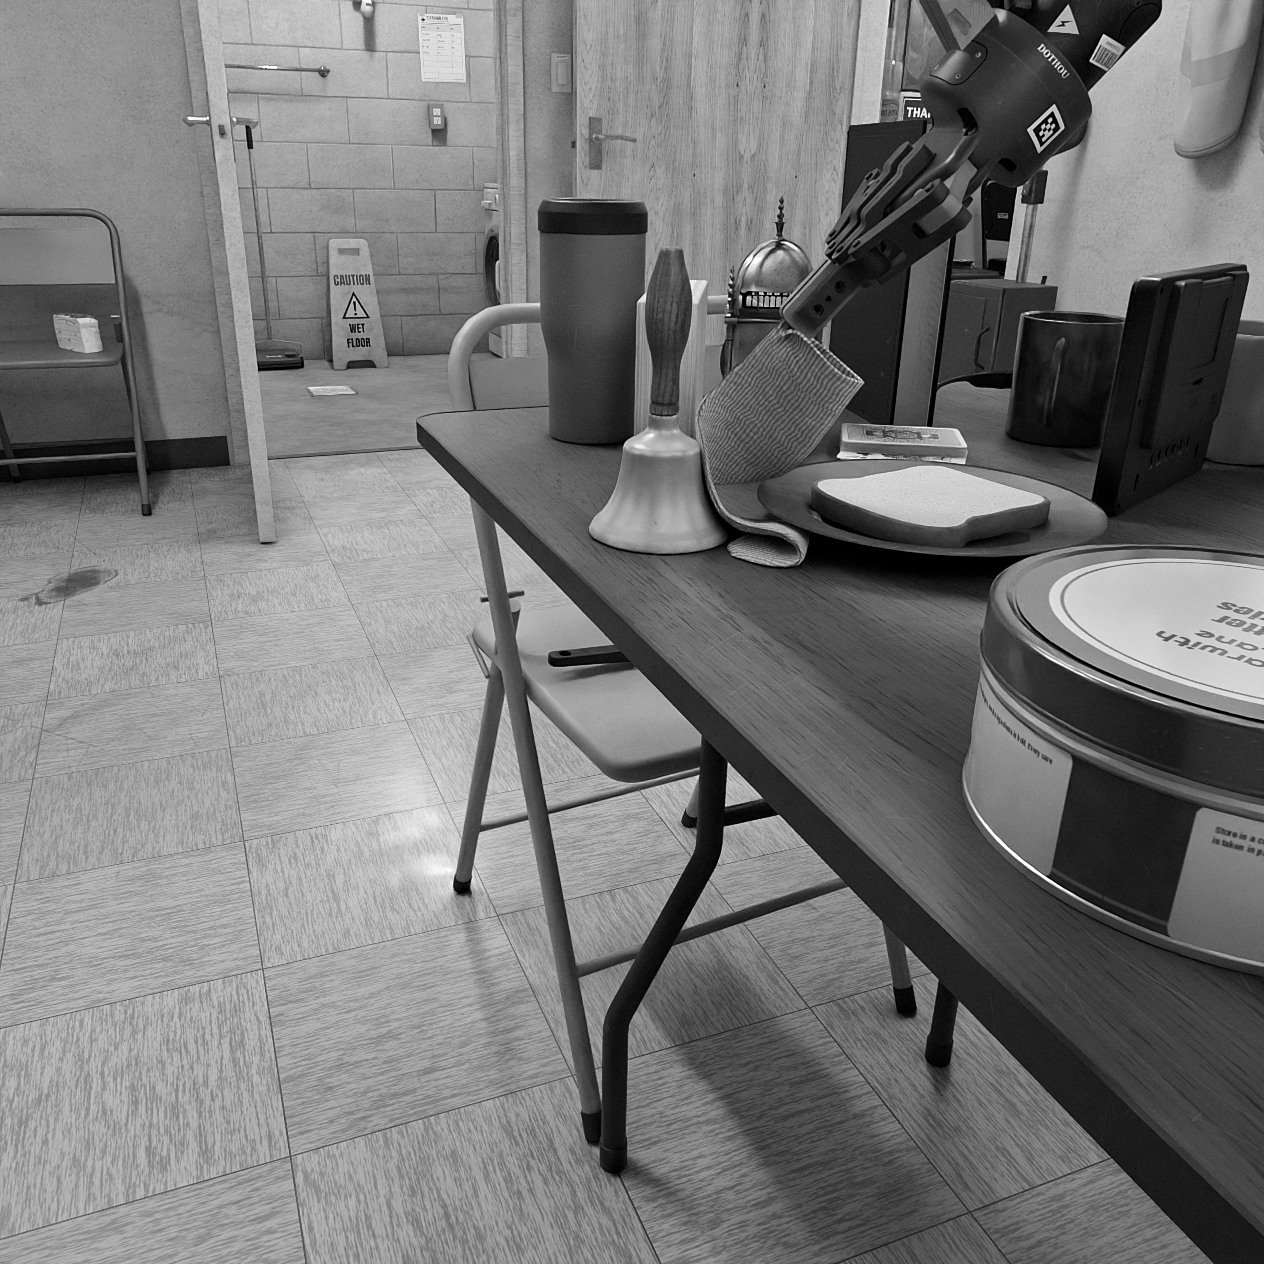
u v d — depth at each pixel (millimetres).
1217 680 303
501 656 1141
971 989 305
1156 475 734
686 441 621
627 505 622
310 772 1835
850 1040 1292
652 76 3454
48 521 3068
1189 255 2549
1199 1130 249
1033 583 373
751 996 1358
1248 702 291
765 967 1408
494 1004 1337
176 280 3407
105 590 2588
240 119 2579
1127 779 301
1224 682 302
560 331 818
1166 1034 277
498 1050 1267
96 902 1505
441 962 1405
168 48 3181
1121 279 2738
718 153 3614
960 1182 1113
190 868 1581
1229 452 823
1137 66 2614
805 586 570
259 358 5299
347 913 1493
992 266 6802
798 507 650
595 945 1441
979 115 533
